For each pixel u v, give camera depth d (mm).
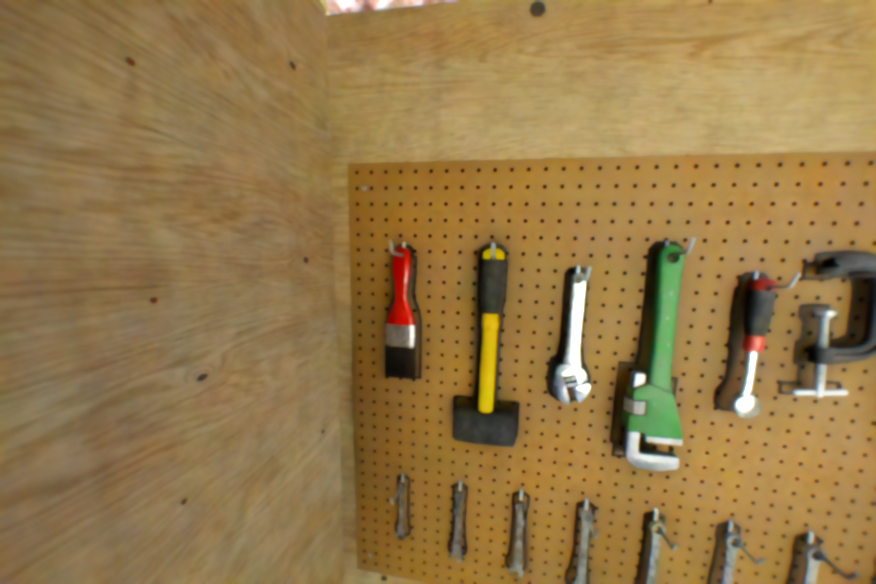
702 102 445
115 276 251
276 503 456
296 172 460
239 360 377
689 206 449
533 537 573
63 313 223
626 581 555
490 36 478
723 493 503
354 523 664
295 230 465
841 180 414
